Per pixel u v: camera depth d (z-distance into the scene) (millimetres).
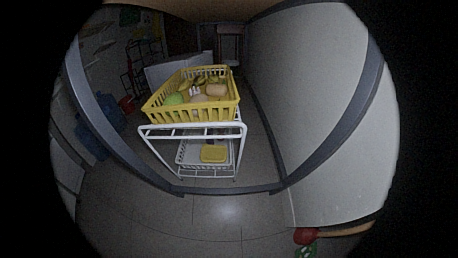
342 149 152
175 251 242
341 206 105
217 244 294
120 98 901
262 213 392
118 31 458
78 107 50
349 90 116
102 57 430
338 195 130
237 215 396
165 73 592
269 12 263
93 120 81
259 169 558
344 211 87
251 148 656
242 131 245
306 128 310
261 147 658
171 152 639
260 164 578
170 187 339
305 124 315
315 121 261
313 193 232
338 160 161
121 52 691
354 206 64
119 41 568
